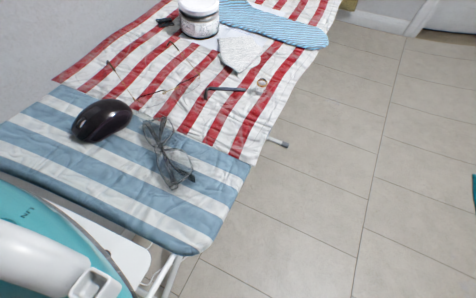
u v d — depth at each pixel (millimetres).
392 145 1611
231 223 1289
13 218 318
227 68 575
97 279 290
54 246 265
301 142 1588
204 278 1152
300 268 1196
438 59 2080
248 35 644
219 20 663
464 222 1372
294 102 1771
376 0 2160
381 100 1821
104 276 277
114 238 387
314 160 1521
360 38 2207
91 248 339
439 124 1722
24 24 527
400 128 1689
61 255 268
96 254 335
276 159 1510
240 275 1166
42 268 255
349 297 1148
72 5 586
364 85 1897
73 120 474
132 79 538
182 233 374
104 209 389
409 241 1297
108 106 446
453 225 1359
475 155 1600
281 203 1361
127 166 429
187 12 576
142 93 518
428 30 2272
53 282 267
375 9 2202
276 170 1469
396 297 1165
